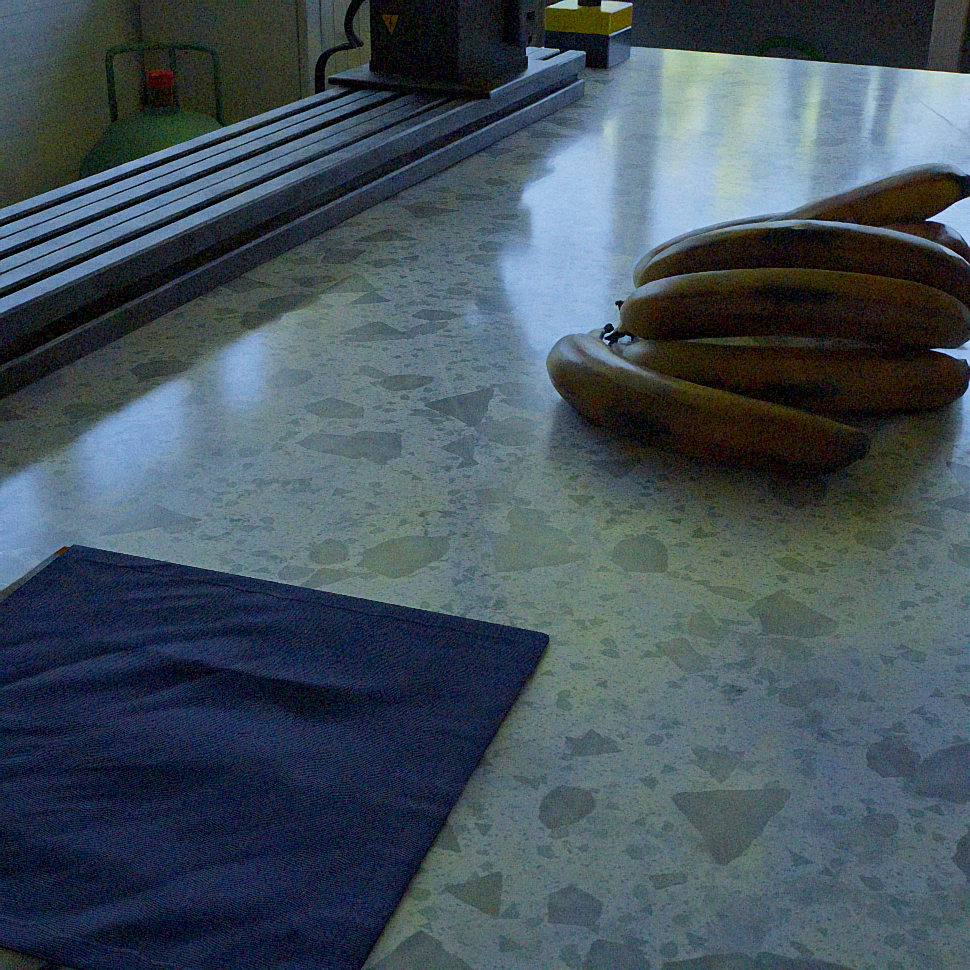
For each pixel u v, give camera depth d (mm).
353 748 434
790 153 1118
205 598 512
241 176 886
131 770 424
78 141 2647
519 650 483
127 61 2740
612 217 955
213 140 973
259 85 2682
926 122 1222
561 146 1134
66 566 531
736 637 495
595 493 592
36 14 2481
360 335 755
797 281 640
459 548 550
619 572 534
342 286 826
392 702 455
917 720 452
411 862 389
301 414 663
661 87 1347
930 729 448
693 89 1339
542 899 380
